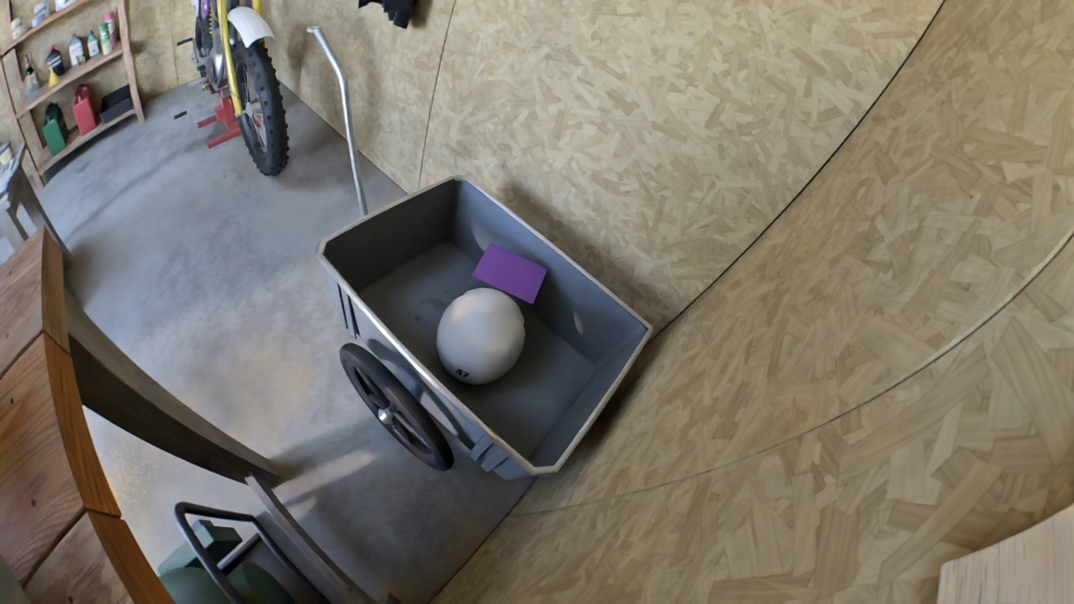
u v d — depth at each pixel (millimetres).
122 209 909
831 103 525
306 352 1002
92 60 633
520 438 900
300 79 1625
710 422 390
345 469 857
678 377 633
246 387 859
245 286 1029
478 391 938
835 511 142
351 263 872
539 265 989
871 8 355
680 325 940
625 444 606
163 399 327
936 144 216
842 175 472
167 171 1117
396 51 1120
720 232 844
